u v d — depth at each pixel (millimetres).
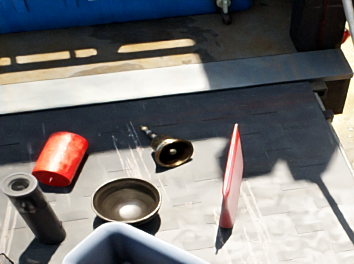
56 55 1532
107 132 1412
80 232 1271
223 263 1248
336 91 1610
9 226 1270
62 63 1519
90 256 1127
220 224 1252
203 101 1475
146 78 1506
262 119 1454
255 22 1629
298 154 1405
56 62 1520
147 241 1121
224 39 1590
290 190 1351
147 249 1136
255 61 1554
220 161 1384
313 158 1399
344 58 1574
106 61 1530
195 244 1268
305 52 1579
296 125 1448
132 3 1554
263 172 1373
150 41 1574
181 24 1612
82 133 1408
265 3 1671
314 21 1490
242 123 1445
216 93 1491
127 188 1279
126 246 1172
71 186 1330
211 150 1399
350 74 1550
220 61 1548
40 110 1442
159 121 1435
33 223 1163
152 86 1493
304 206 1331
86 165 1361
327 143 1425
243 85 1508
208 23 1619
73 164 1302
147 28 1598
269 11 1655
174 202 1319
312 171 1381
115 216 1271
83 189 1326
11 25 1541
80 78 1496
